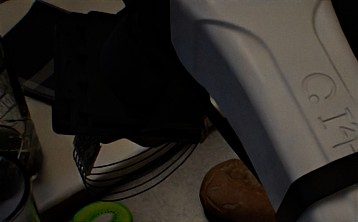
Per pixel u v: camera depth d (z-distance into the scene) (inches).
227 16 11.13
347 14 39.56
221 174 27.81
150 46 15.87
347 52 11.21
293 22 11.23
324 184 9.92
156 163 30.39
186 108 18.76
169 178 29.89
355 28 39.55
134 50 16.33
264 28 11.10
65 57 17.68
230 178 27.59
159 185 29.64
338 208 9.89
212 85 12.25
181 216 28.66
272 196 11.51
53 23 33.93
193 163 30.44
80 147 21.71
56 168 28.61
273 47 10.95
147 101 17.79
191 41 11.88
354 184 10.00
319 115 10.47
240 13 11.19
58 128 17.75
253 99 10.77
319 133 10.33
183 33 11.97
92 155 21.21
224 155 30.76
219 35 11.14
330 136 10.33
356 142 10.33
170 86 16.93
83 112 17.18
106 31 18.31
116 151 29.25
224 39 11.09
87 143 21.32
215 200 27.51
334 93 10.71
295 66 10.83
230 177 27.63
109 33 18.33
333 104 10.59
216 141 31.26
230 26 11.10
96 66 17.80
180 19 11.75
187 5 11.36
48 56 32.53
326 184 9.92
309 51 11.00
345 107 10.59
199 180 29.85
